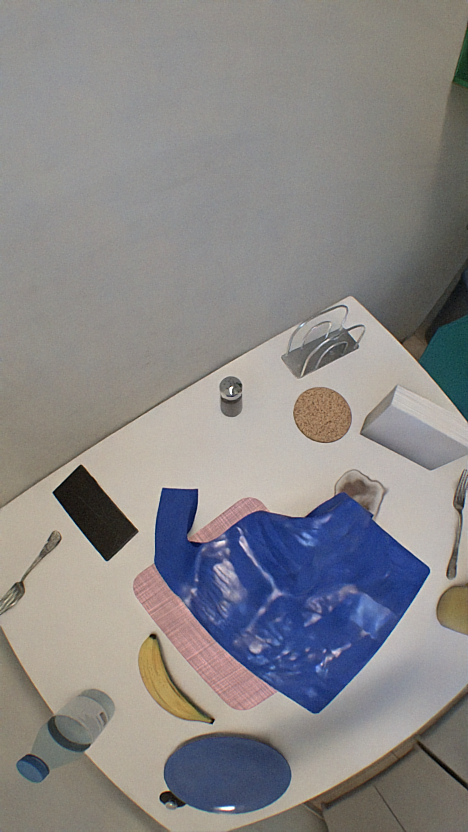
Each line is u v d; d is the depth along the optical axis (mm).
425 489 467
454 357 693
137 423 521
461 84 182
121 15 74
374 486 473
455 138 309
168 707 327
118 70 114
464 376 699
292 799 271
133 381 442
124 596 422
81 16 63
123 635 399
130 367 412
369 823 412
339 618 396
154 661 359
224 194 263
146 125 165
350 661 367
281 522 412
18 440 378
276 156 247
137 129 165
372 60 158
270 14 100
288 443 503
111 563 440
